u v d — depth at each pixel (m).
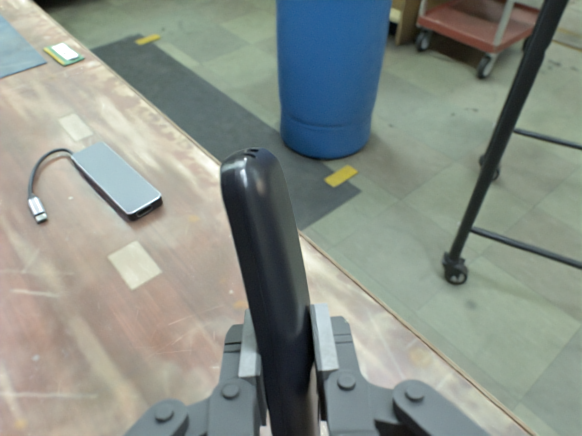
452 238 1.368
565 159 1.620
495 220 1.418
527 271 1.281
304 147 1.600
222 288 0.351
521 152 1.650
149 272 0.362
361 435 0.108
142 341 0.321
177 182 0.436
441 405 0.120
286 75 1.451
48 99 0.541
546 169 1.583
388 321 0.330
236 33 2.350
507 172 1.575
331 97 1.425
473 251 1.333
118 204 0.400
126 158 0.463
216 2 2.634
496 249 1.337
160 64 2.125
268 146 1.683
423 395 0.122
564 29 2.345
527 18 2.088
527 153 1.646
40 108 0.528
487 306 1.203
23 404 0.291
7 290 0.352
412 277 1.270
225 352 0.154
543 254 1.054
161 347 0.317
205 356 0.312
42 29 0.675
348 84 1.398
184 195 0.424
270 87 1.979
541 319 1.174
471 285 1.250
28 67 0.592
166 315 0.335
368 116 1.572
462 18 2.095
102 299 0.345
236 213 0.133
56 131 0.496
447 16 2.112
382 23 1.323
